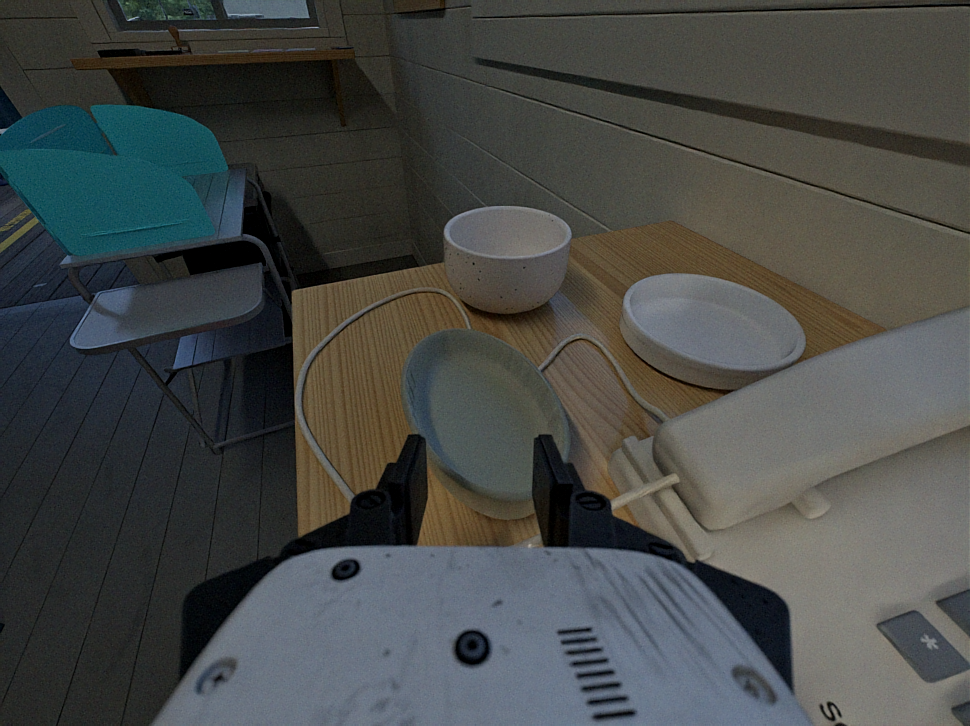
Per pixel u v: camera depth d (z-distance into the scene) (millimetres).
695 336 302
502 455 219
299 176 1899
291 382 1545
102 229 786
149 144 1134
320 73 1675
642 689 54
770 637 79
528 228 358
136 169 748
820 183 336
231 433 1356
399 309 345
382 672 56
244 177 1197
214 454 1290
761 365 244
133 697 826
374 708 51
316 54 1409
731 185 411
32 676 855
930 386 145
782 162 360
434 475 218
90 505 1158
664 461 175
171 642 899
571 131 642
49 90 1432
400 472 126
